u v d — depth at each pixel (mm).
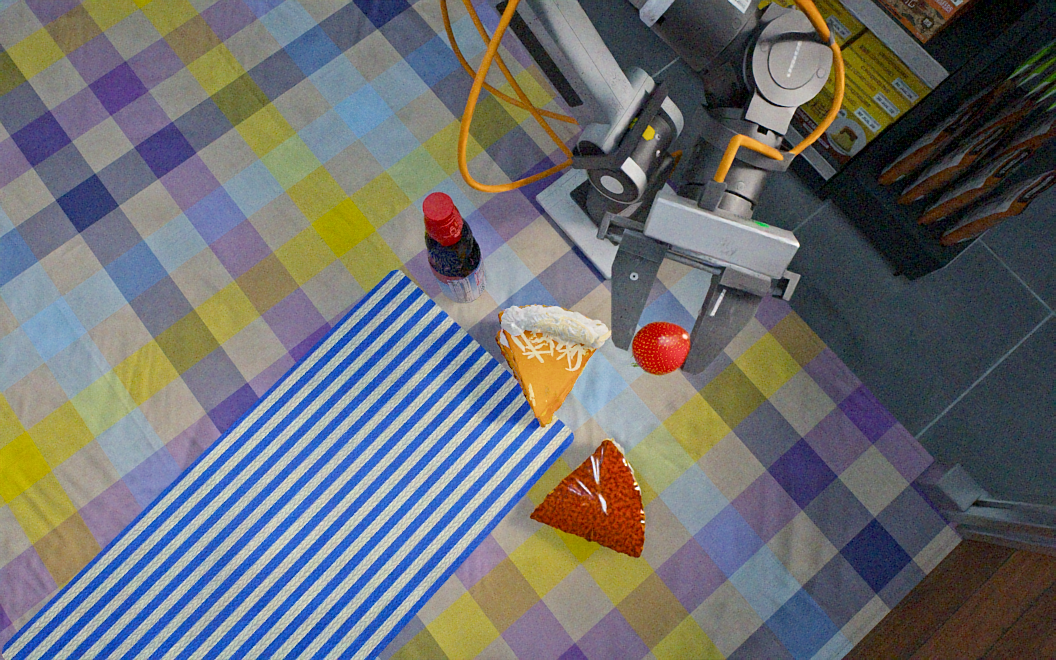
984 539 572
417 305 650
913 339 1447
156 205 678
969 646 485
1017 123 1248
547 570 597
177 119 700
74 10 731
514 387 631
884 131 1397
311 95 707
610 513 566
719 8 343
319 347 640
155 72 713
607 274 651
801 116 1380
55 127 698
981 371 1431
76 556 599
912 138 1394
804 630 586
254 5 733
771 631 585
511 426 623
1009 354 1441
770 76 354
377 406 627
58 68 714
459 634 584
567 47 453
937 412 1410
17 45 721
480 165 689
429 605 590
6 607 589
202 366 639
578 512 574
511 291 657
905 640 541
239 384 635
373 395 629
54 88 709
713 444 623
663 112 525
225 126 699
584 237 660
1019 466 1385
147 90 708
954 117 1205
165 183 683
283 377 633
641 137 518
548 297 656
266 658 576
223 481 611
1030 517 505
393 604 586
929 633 528
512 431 622
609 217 403
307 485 610
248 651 577
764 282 387
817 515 608
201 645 579
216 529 601
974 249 1495
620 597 592
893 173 1320
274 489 609
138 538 599
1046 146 1390
